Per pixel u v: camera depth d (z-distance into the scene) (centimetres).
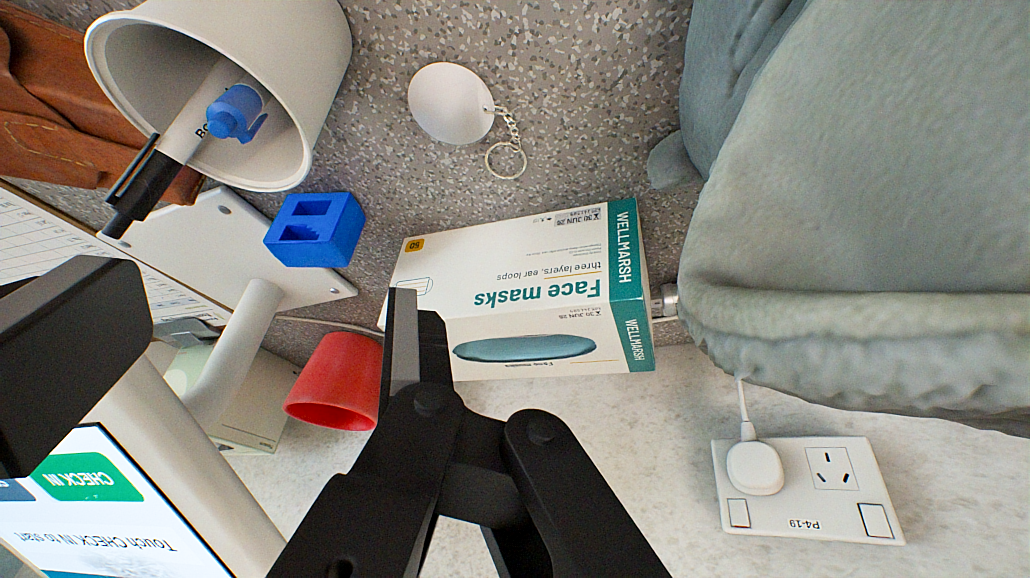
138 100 17.4
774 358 8.3
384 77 23.5
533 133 25.7
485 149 27.0
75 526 28.4
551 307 26.6
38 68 21.5
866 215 9.0
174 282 44.1
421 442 6.3
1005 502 31.0
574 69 22.2
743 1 13.5
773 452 32.9
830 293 7.9
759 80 11.0
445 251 32.6
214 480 22.9
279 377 59.0
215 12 15.3
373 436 6.1
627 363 32.3
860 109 8.8
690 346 46.2
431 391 7.0
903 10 8.2
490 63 22.3
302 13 18.1
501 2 19.9
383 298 43.7
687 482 39.5
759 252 10.7
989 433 33.1
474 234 32.5
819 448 33.9
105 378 8.3
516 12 20.2
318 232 29.1
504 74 22.7
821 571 32.7
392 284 32.6
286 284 41.6
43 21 22.8
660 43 20.7
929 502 32.4
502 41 21.3
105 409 20.5
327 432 61.9
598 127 24.9
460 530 46.1
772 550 34.5
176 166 17.9
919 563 31.0
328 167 29.4
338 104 25.2
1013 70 6.6
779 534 32.2
